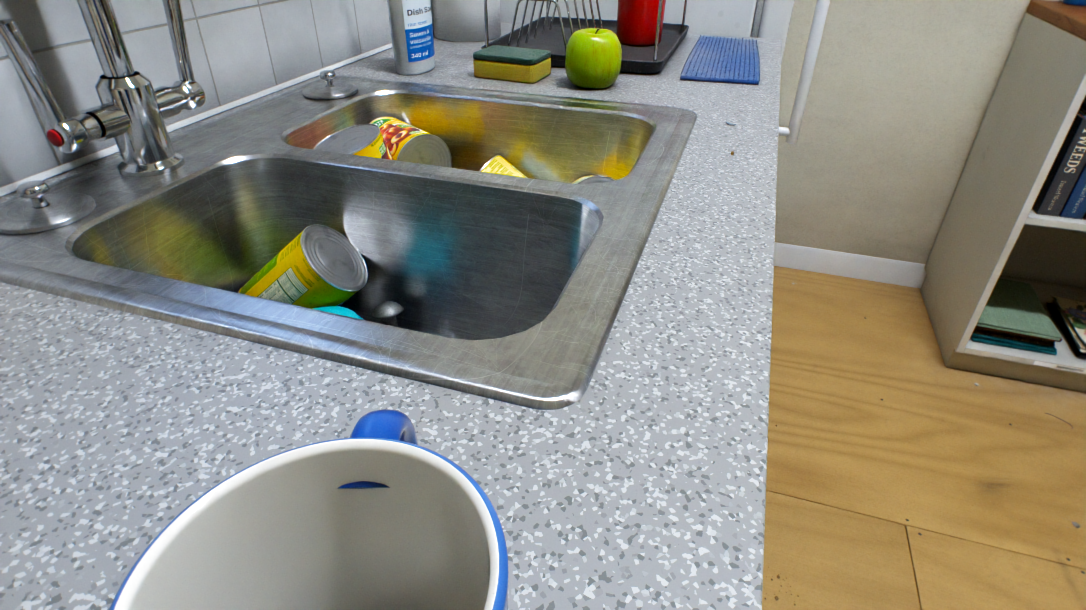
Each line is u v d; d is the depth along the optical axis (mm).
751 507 258
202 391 317
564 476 272
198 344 350
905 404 1630
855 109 1900
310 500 165
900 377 1721
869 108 1886
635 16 1001
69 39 551
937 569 1230
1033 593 1189
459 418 302
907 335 1887
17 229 454
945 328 1815
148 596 130
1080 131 1364
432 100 791
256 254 634
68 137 484
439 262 598
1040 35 1527
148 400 311
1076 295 1896
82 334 358
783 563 1240
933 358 1793
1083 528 1312
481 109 775
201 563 146
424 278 613
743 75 861
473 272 591
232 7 713
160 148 553
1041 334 1628
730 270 422
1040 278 1964
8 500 260
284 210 627
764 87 827
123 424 297
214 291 392
